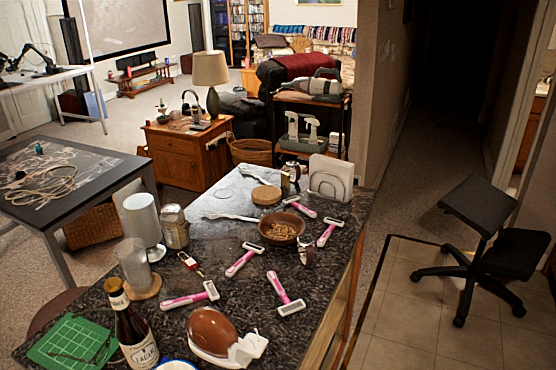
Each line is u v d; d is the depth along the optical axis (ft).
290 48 21.834
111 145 13.306
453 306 5.937
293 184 4.079
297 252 3.032
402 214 8.600
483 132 13.399
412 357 5.112
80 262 7.327
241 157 8.262
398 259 7.160
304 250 2.969
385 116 8.941
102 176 5.681
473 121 14.570
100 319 2.398
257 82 17.412
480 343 5.197
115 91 19.961
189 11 21.569
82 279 6.858
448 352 5.121
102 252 7.635
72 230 7.356
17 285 6.652
